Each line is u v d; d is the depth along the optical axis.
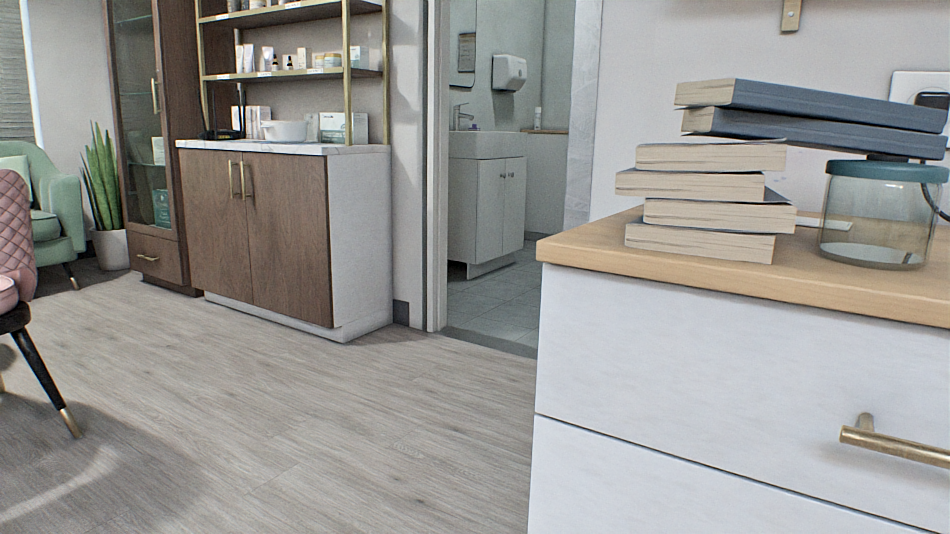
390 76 2.327
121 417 1.690
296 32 2.565
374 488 1.405
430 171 2.310
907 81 0.617
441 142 2.300
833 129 0.414
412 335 2.436
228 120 2.860
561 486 0.524
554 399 0.509
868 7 0.631
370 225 2.360
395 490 1.400
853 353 0.372
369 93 2.398
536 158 4.276
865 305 0.353
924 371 0.351
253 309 2.629
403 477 1.453
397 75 2.306
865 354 0.368
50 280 3.095
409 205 2.404
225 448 1.553
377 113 2.395
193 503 1.319
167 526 1.237
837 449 0.388
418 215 2.388
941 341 0.343
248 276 2.493
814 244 0.489
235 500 1.338
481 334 2.467
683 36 0.749
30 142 3.078
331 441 1.609
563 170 4.176
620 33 0.793
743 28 0.708
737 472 0.431
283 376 2.011
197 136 2.732
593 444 0.496
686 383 0.440
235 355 2.177
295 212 2.236
